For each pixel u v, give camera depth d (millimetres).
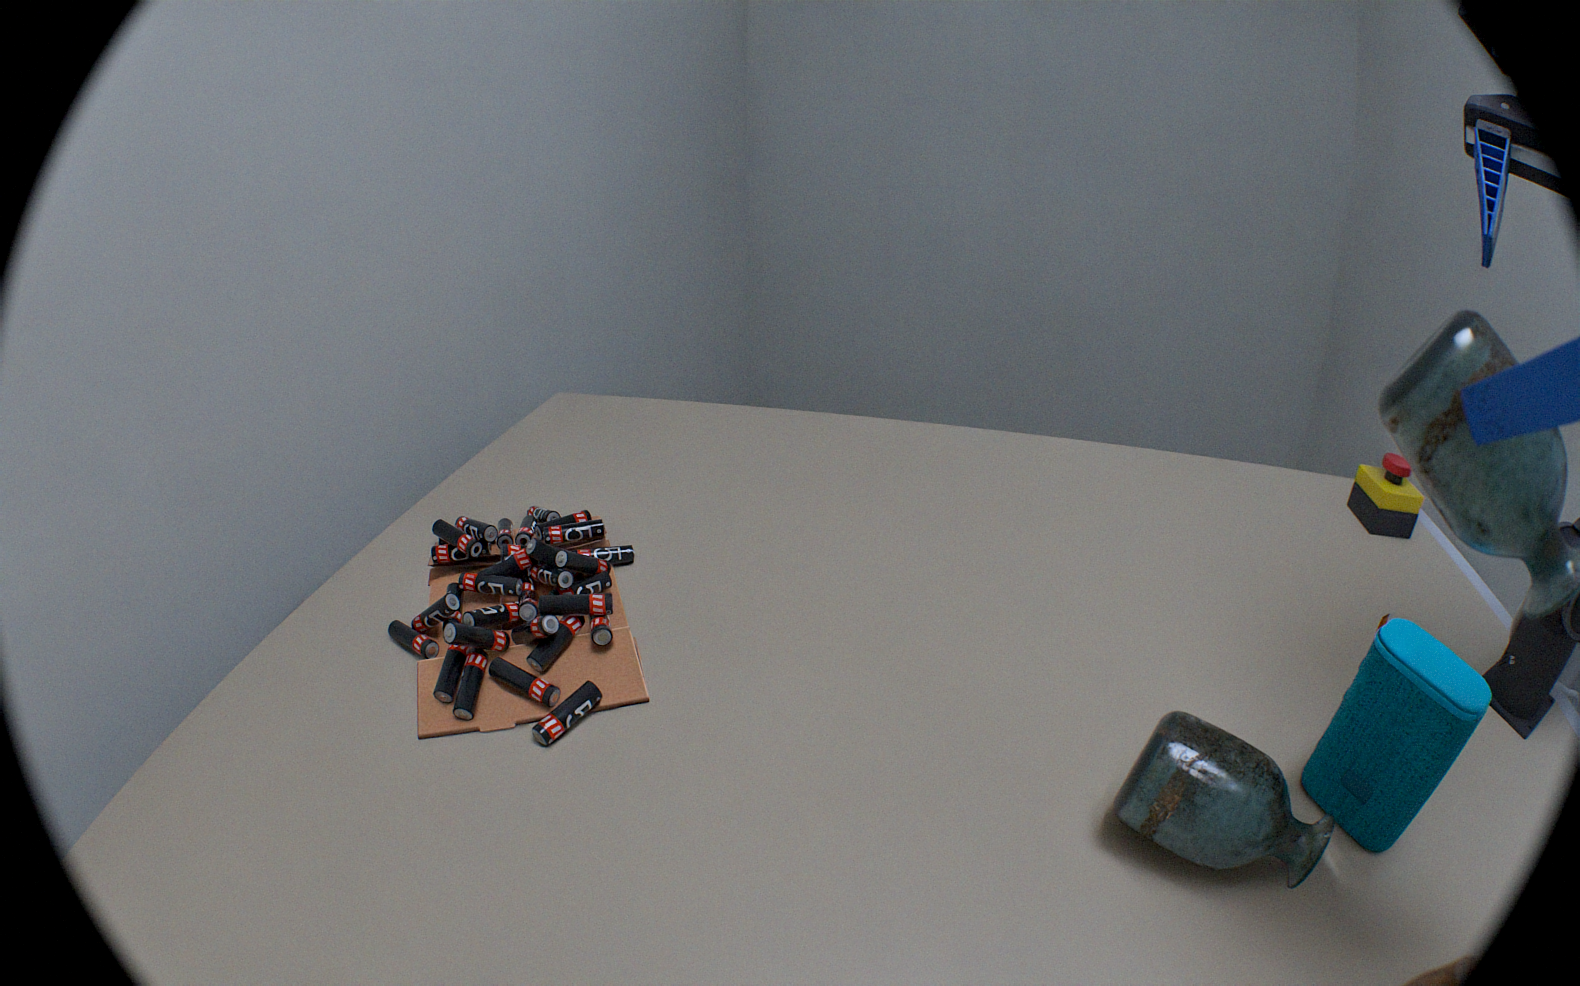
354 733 387
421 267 713
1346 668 439
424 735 391
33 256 248
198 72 347
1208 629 495
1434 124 1048
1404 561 567
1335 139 1475
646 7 1117
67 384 302
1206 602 526
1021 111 1691
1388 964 223
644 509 650
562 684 436
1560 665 313
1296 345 1789
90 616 334
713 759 398
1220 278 1767
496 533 537
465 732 399
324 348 585
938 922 302
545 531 558
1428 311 1204
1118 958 272
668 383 1554
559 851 332
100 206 298
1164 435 2020
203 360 437
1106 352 1949
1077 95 1634
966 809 365
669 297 1492
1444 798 309
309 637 463
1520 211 801
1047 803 365
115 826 267
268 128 445
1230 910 284
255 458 513
